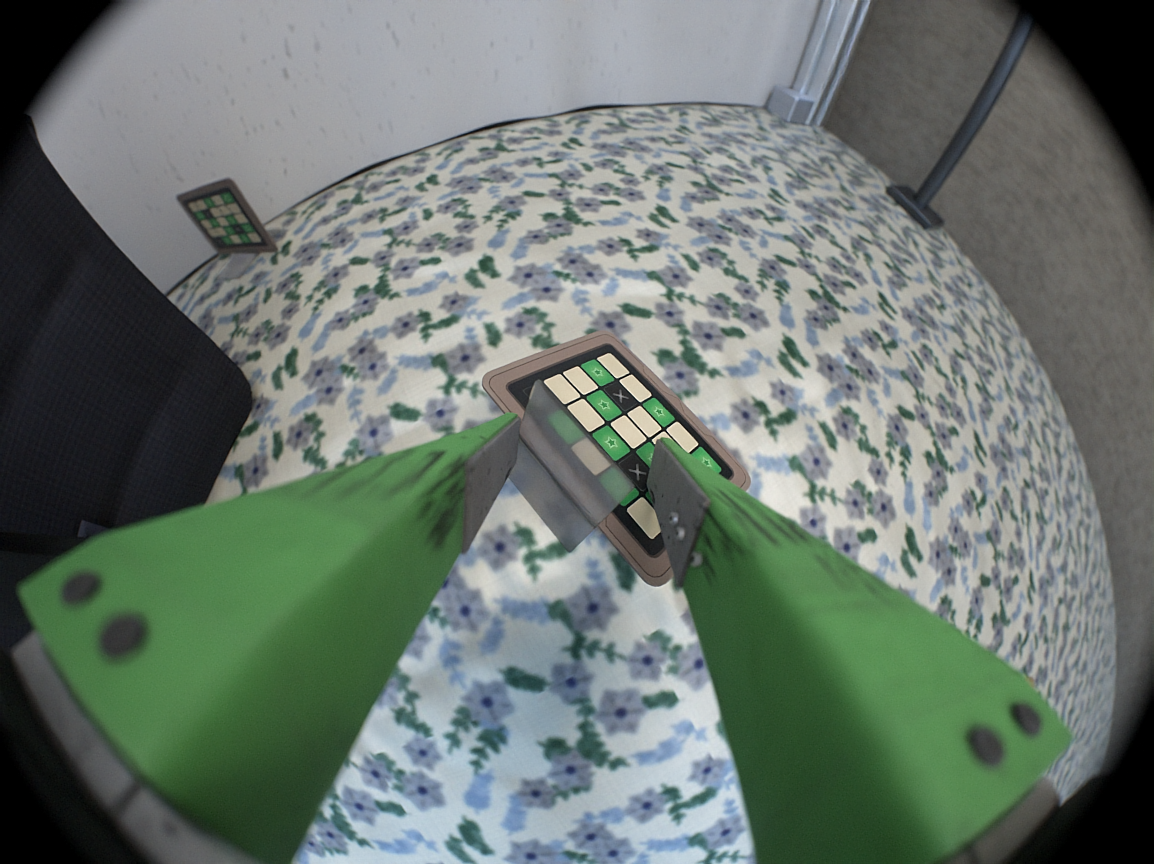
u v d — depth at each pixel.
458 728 0.103
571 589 0.121
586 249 0.175
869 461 0.137
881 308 0.172
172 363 0.090
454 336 0.155
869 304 0.172
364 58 0.138
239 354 0.155
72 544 0.050
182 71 0.063
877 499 0.131
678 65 0.226
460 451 0.066
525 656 0.113
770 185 0.212
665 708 0.106
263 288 0.172
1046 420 0.152
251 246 0.179
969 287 0.197
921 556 0.121
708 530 0.060
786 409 0.145
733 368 0.152
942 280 0.194
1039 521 0.123
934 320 0.174
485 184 0.199
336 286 0.169
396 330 0.157
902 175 0.270
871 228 0.206
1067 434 0.149
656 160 0.214
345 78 0.146
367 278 0.170
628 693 0.108
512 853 0.085
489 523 0.128
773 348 0.156
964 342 0.170
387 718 0.103
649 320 0.159
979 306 0.189
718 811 0.090
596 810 0.092
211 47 0.064
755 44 0.208
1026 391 0.161
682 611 0.118
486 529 0.127
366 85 0.158
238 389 0.130
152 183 0.110
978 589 0.113
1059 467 0.137
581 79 0.224
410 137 0.211
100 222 0.094
